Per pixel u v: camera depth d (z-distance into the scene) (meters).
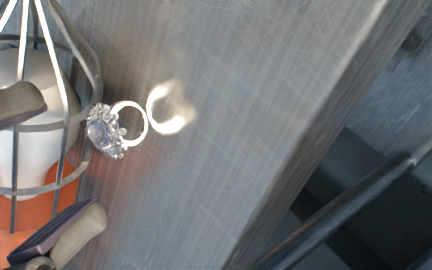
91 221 0.181
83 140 0.288
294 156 0.182
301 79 0.165
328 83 0.159
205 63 0.196
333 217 0.698
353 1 0.144
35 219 0.279
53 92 0.232
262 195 0.198
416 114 0.829
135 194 0.271
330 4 0.149
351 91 0.175
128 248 0.297
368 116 0.891
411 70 0.811
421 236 1.128
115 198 0.289
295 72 0.166
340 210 0.712
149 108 0.234
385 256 1.215
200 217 0.234
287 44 0.165
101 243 0.322
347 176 1.213
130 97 0.243
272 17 0.166
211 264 0.240
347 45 0.149
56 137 0.239
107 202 0.298
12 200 0.248
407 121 0.843
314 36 0.156
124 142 0.216
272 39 0.169
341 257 1.189
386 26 0.151
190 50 0.200
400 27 0.162
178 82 0.212
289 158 0.182
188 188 0.233
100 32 0.242
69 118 0.223
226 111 0.197
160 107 0.228
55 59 0.211
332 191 1.262
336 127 0.196
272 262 0.611
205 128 0.209
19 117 0.171
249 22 0.173
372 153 1.143
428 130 0.824
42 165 0.253
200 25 0.191
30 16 0.288
